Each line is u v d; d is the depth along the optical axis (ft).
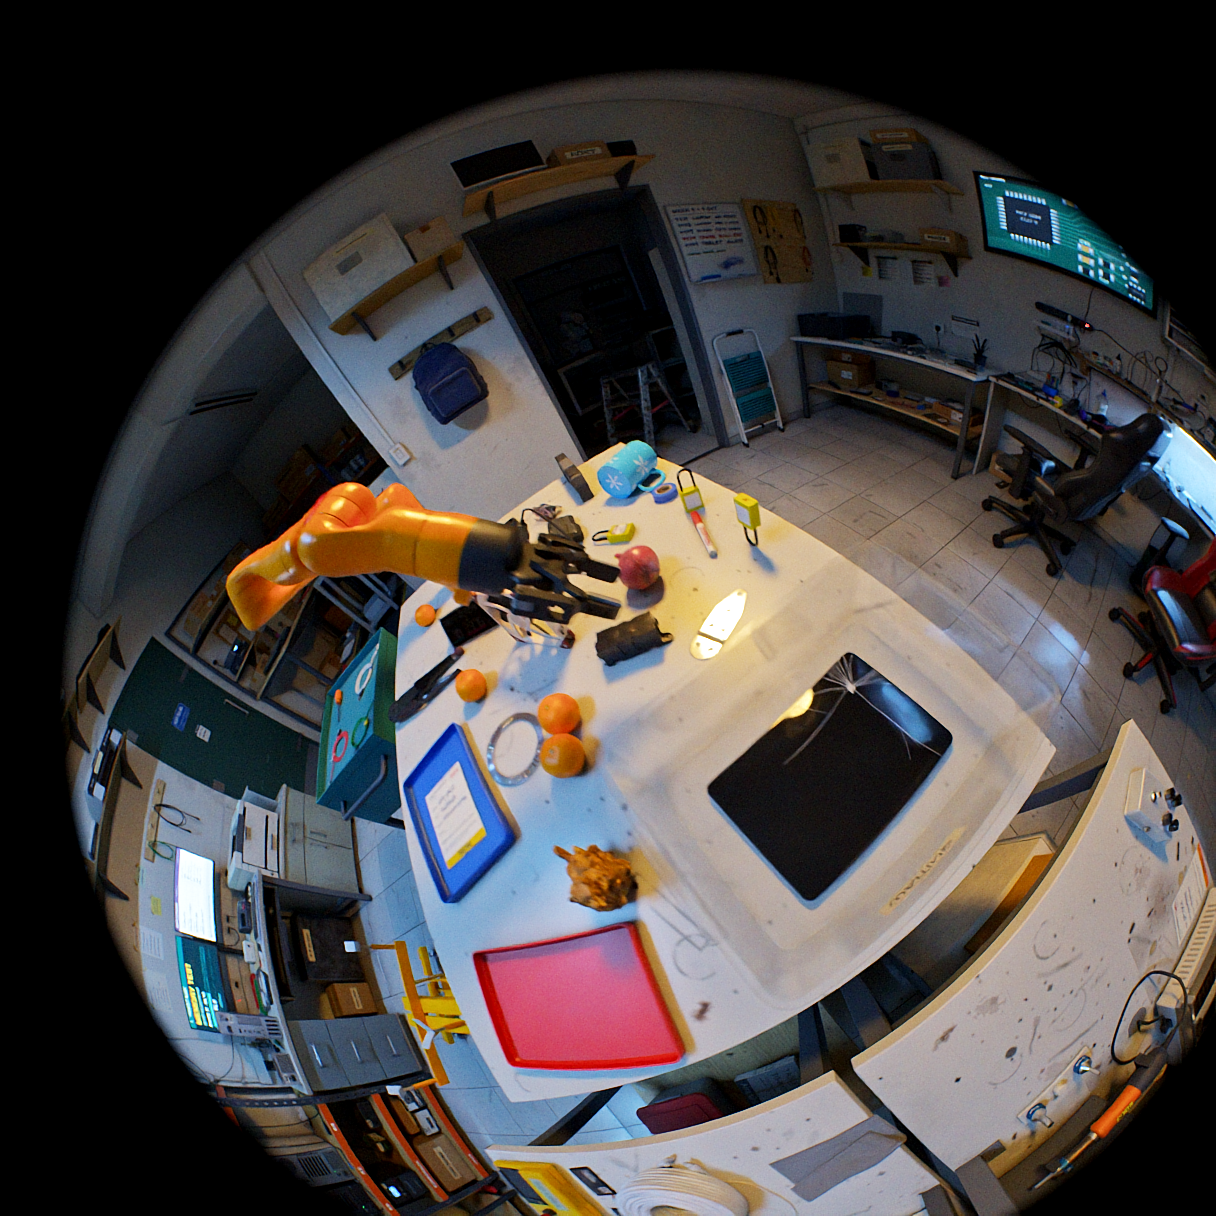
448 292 2.193
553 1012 0.970
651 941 1.064
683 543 1.963
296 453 5.256
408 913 4.026
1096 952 0.455
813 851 1.045
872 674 1.264
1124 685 2.485
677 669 1.564
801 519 5.522
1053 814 2.440
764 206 2.275
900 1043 0.668
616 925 1.057
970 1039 0.558
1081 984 0.420
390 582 10.550
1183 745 1.509
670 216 2.334
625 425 9.747
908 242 1.879
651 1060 0.799
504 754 1.617
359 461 7.366
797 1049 1.648
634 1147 0.608
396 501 1.765
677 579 1.830
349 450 7.413
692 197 1.984
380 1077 1.604
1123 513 2.593
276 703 5.328
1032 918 0.703
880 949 0.846
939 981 1.381
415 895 4.159
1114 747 0.844
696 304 4.266
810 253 3.421
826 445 6.587
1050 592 3.548
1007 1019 0.531
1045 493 2.774
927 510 4.934
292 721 5.876
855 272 3.684
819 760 1.181
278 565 0.669
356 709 2.465
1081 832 0.758
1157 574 1.615
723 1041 0.818
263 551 0.665
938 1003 0.723
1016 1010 0.533
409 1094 1.800
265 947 1.539
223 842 2.283
